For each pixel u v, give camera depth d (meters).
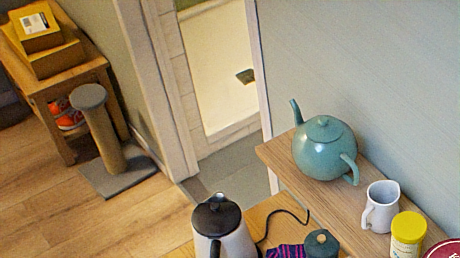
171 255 1.738
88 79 2.874
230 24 3.617
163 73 2.596
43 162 3.099
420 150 1.209
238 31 3.584
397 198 1.210
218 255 1.502
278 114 1.657
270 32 1.456
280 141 1.405
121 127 3.141
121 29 2.438
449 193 1.204
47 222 2.895
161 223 2.919
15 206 2.939
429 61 1.051
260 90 1.658
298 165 1.301
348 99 1.328
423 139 1.182
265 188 3.065
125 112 3.143
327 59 1.313
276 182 1.914
